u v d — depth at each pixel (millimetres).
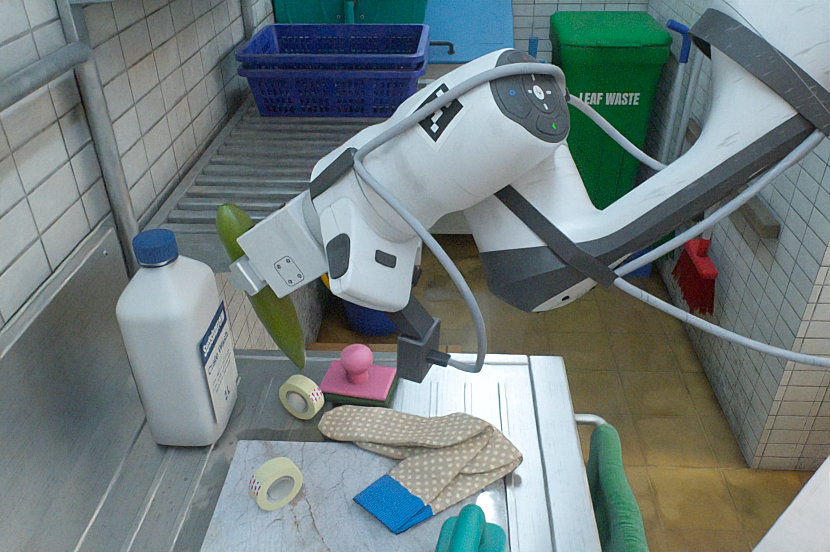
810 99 432
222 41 1382
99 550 725
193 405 802
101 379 877
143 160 1037
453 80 447
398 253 518
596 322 2464
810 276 1584
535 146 440
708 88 2238
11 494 698
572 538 725
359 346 903
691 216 490
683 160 474
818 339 1648
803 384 1723
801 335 1645
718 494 1819
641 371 2238
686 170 469
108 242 890
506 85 432
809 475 1866
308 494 774
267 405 907
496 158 442
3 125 711
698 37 459
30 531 730
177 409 805
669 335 2395
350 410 878
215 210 1074
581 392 2158
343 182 494
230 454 836
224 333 849
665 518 1758
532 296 519
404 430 837
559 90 468
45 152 786
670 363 2269
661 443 1974
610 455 861
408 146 459
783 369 1706
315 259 542
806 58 424
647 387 2173
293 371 964
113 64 940
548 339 2386
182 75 1181
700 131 2268
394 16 1732
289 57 1299
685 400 2121
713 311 2168
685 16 2470
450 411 893
